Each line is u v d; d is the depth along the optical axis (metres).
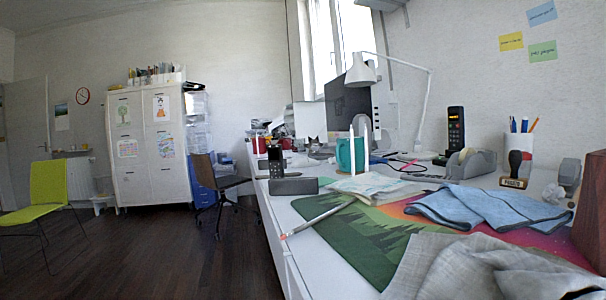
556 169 0.341
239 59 2.859
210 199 2.483
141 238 1.636
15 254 0.970
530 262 0.092
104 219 1.991
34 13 1.550
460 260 0.135
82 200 2.253
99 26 2.199
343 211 0.325
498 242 0.136
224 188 1.758
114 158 2.077
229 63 2.826
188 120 2.596
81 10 1.934
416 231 0.232
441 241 0.192
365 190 0.364
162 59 2.557
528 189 0.283
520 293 0.072
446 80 0.678
